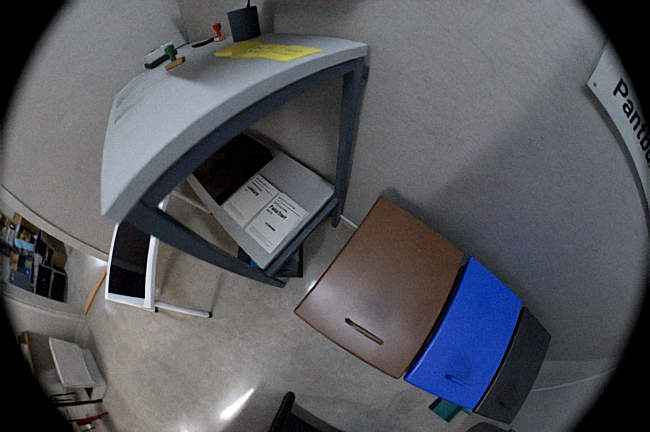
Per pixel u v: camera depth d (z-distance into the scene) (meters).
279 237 0.662
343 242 1.018
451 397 0.246
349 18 0.253
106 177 0.118
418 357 0.328
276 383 0.659
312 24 0.305
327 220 1.079
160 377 0.555
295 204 0.725
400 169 0.509
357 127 0.501
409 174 0.498
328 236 1.034
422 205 0.546
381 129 0.451
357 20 0.249
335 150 0.649
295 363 0.719
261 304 0.858
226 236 1.028
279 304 0.862
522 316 0.318
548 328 0.314
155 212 0.160
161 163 0.139
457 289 0.396
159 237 0.177
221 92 0.168
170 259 0.942
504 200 0.312
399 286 0.405
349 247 0.453
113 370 0.436
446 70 0.231
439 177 0.427
